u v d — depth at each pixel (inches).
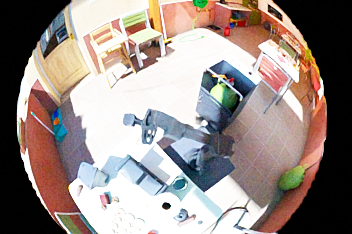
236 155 62.42
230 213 46.66
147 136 22.29
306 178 32.17
